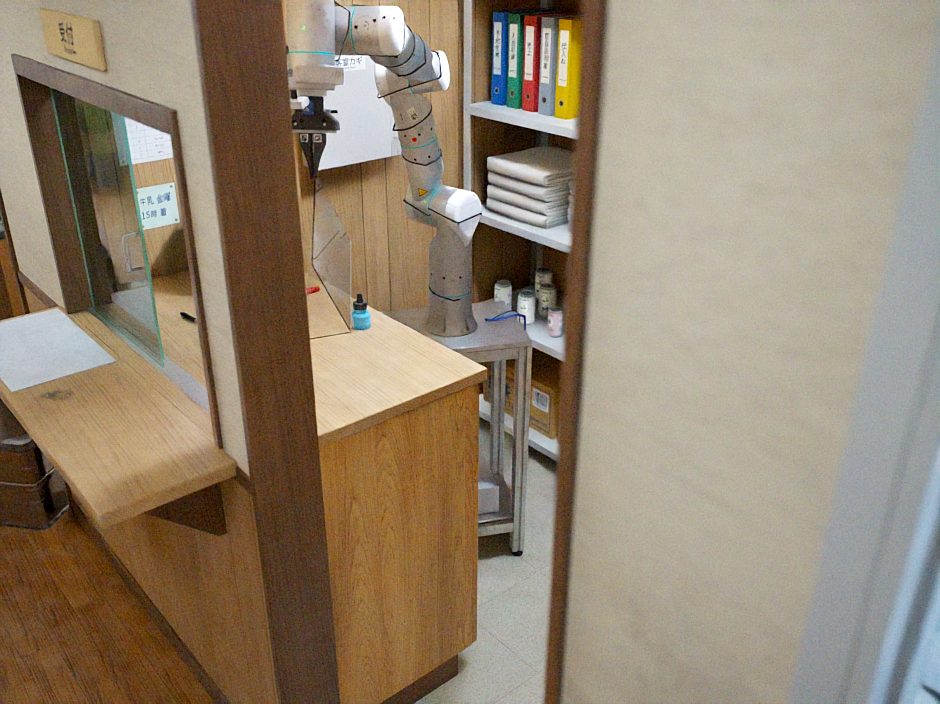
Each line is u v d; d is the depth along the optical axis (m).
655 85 0.732
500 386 2.932
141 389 1.989
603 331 0.860
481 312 2.751
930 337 0.611
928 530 0.679
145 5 1.452
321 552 1.835
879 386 0.650
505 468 3.371
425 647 2.305
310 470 1.739
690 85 0.707
